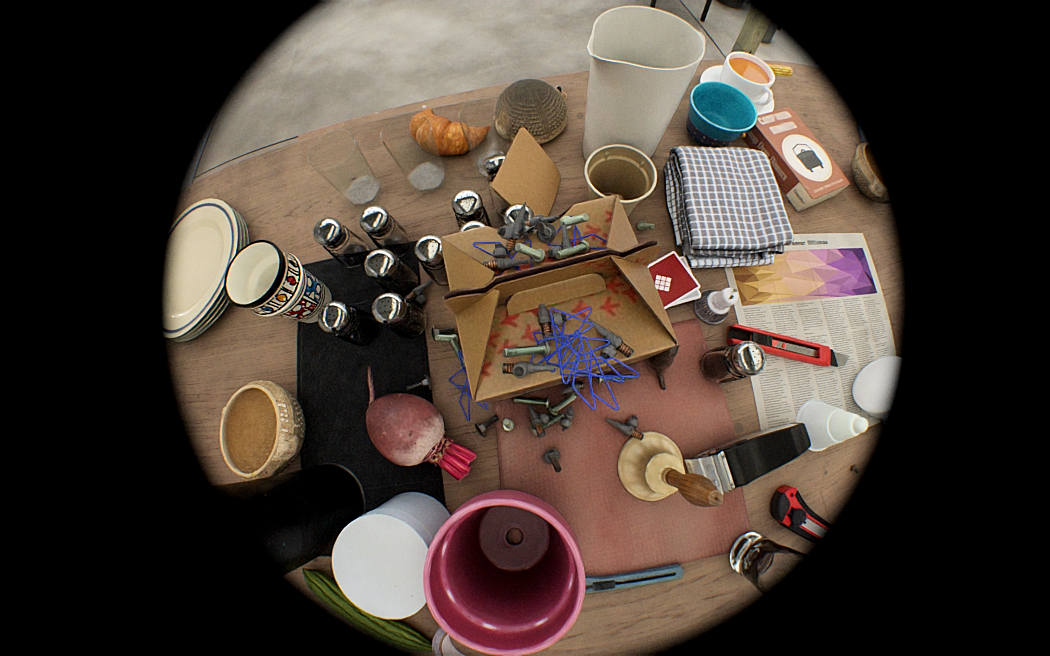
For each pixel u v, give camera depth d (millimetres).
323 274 464
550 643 226
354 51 1719
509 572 338
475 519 340
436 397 413
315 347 432
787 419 393
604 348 283
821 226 478
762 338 411
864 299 439
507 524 358
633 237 323
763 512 361
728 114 515
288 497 265
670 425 396
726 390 408
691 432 393
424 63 1650
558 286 294
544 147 526
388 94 1583
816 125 546
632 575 338
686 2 1837
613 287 312
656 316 284
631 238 318
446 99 962
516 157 429
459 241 330
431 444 340
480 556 340
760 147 502
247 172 533
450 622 240
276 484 271
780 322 432
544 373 288
